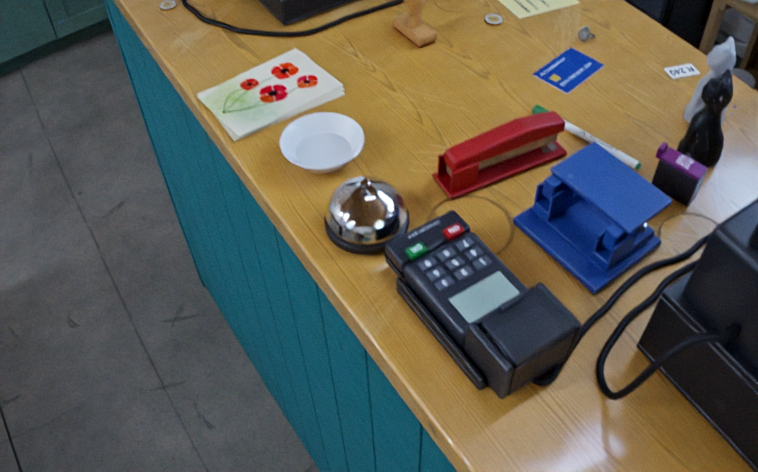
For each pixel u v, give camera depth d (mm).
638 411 590
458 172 723
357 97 854
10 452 1580
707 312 532
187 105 907
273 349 1261
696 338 498
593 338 637
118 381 1699
